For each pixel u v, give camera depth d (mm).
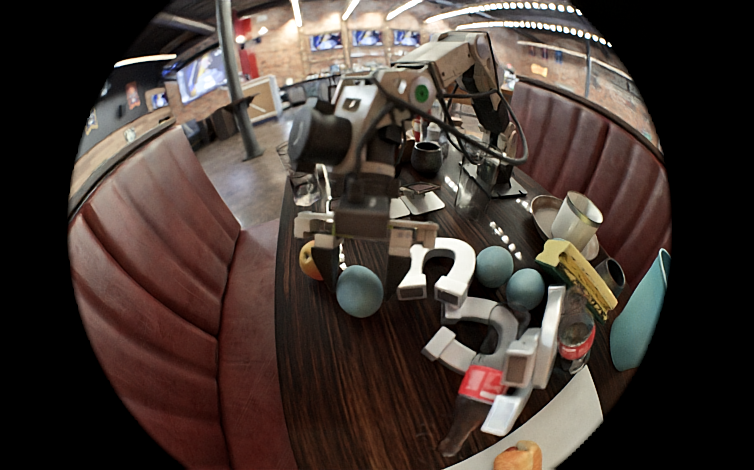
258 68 6109
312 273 272
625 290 163
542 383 107
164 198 397
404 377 194
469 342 213
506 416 87
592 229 211
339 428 149
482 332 219
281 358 215
